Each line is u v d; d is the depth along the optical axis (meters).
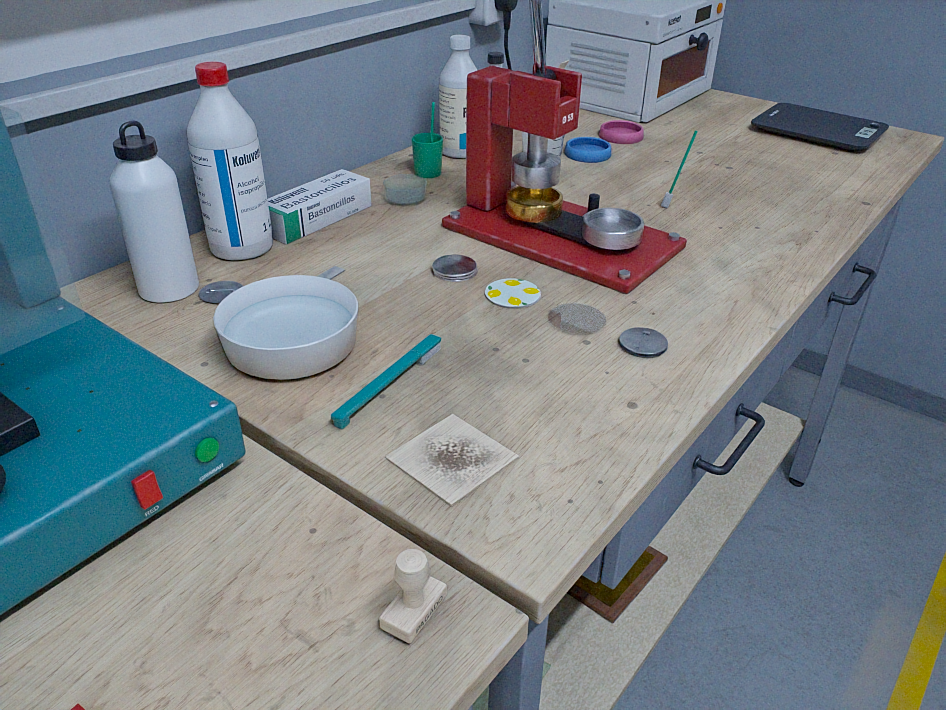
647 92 1.521
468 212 1.169
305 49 1.166
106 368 0.736
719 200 1.258
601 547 0.693
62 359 0.747
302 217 1.114
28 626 0.593
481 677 0.572
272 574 0.637
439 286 1.020
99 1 0.926
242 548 0.658
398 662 0.573
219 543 0.662
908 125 1.961
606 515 0.695
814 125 1.509
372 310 0.970
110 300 0.979
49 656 0.573
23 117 0.891
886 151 1.451
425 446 0.762
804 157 1.419
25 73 0.891
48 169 0.949
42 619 0.599
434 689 0.556
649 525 0.886
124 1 0.949
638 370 0.875
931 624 1.677
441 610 0.611
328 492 0.713
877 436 2.179
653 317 0.966
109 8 0.938
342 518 0.688
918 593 1.743
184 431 0.666
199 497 0.706
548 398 0.831
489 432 0.785
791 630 1.660
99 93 0.949
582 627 1.446
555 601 0.645
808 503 1.964
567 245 1.086
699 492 1.736
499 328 0.941
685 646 1.624
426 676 0.565
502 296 0.995
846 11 1.933
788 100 2.110
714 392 0.844
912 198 2.030
